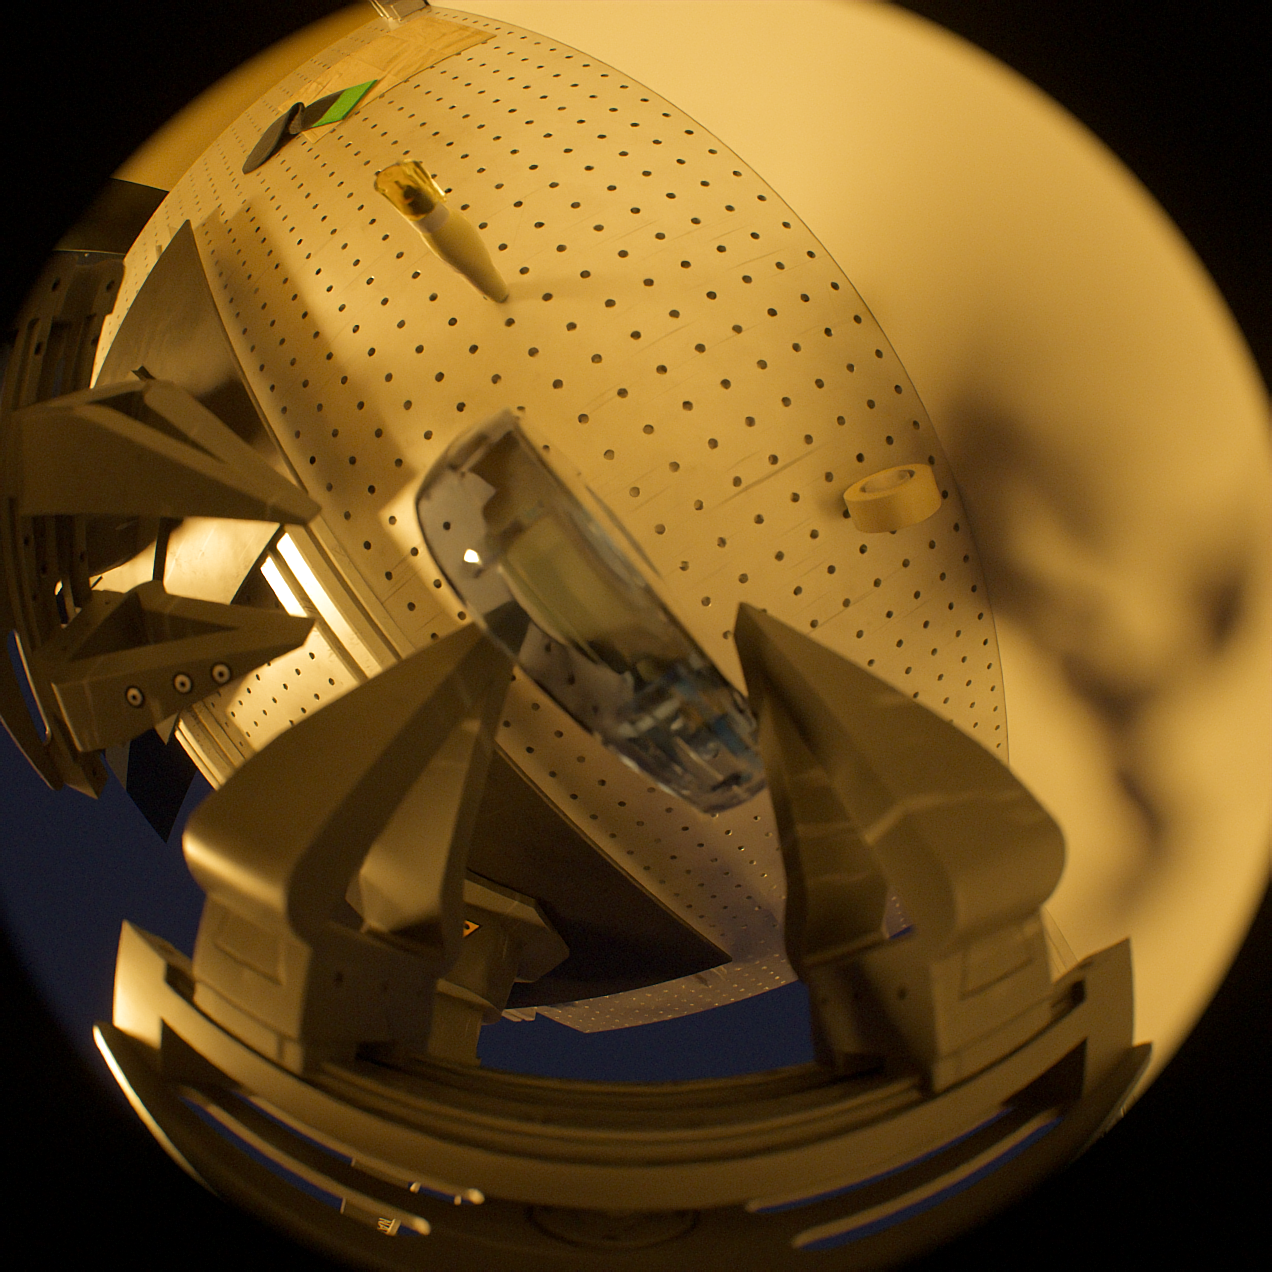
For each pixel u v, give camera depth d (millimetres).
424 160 144
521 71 103
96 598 56
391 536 249
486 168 154
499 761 251
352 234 166
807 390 214
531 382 217
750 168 153
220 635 69
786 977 447
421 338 204
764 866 349
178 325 134
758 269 186
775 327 200
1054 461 125
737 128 122
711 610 264
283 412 216
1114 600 118
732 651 274
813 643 73
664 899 366
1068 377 86
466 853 73
